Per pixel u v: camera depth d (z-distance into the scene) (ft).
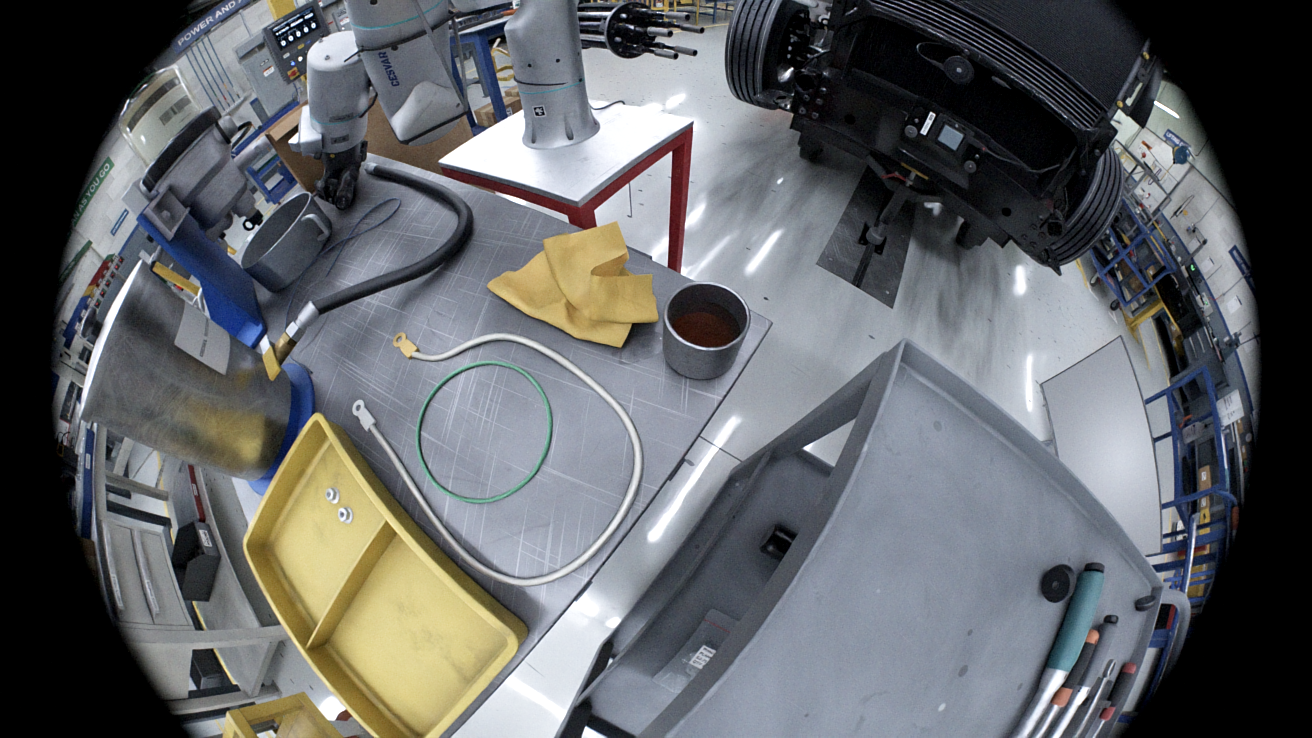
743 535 1.680
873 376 0.887
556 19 1.117
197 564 1.470
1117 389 2.015
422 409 0.978
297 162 1.438
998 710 0.357
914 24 1.518
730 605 1.517
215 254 0.913
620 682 1.323
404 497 0.867
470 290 1.189
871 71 2.475
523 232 1.313
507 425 0.975
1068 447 2.841
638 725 1.195
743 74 4.877
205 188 0.580
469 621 0.710
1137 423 1.609
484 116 5.272
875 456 0.769
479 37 3.370
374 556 0.734
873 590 0.626
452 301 1.169
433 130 1.115
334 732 1.152
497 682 0.643
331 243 1.389
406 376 1.039
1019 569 0.582
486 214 1.377
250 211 0.938
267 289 1.230
